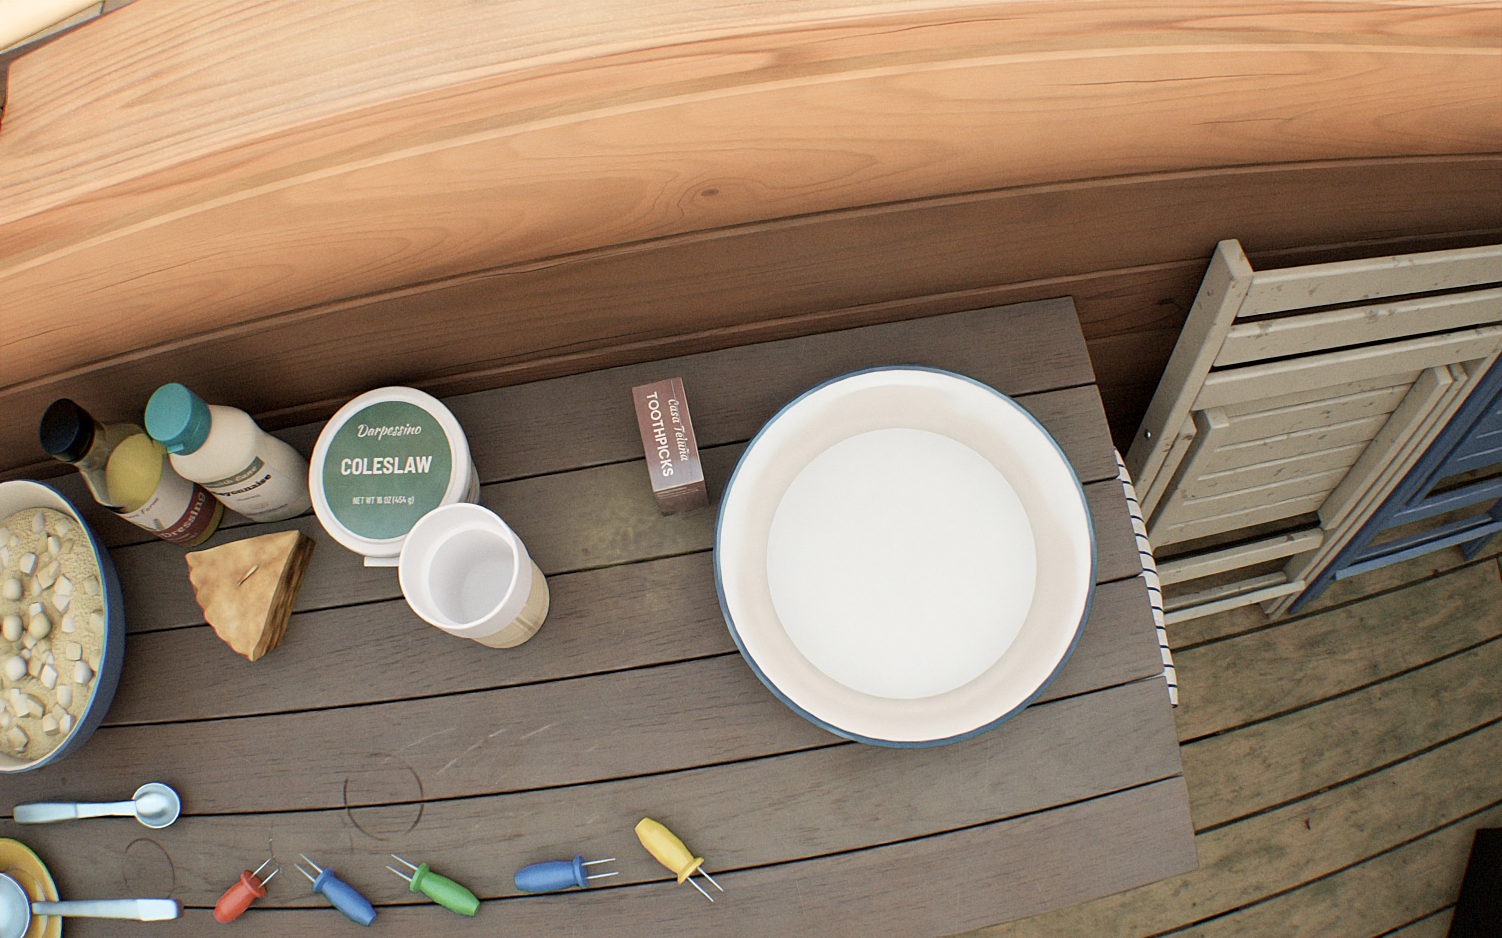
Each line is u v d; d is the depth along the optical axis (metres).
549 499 0.794
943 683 0.741
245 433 0.675
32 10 0.394
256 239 0.562
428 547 0.696
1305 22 0.479
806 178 0.617
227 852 0.714
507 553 0.761
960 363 0.818
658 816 0.724
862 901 0.702
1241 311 0.800
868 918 0.698
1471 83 0.575
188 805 0.725
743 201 0.630
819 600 0.761
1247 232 0.768
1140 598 0.760
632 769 0.734
